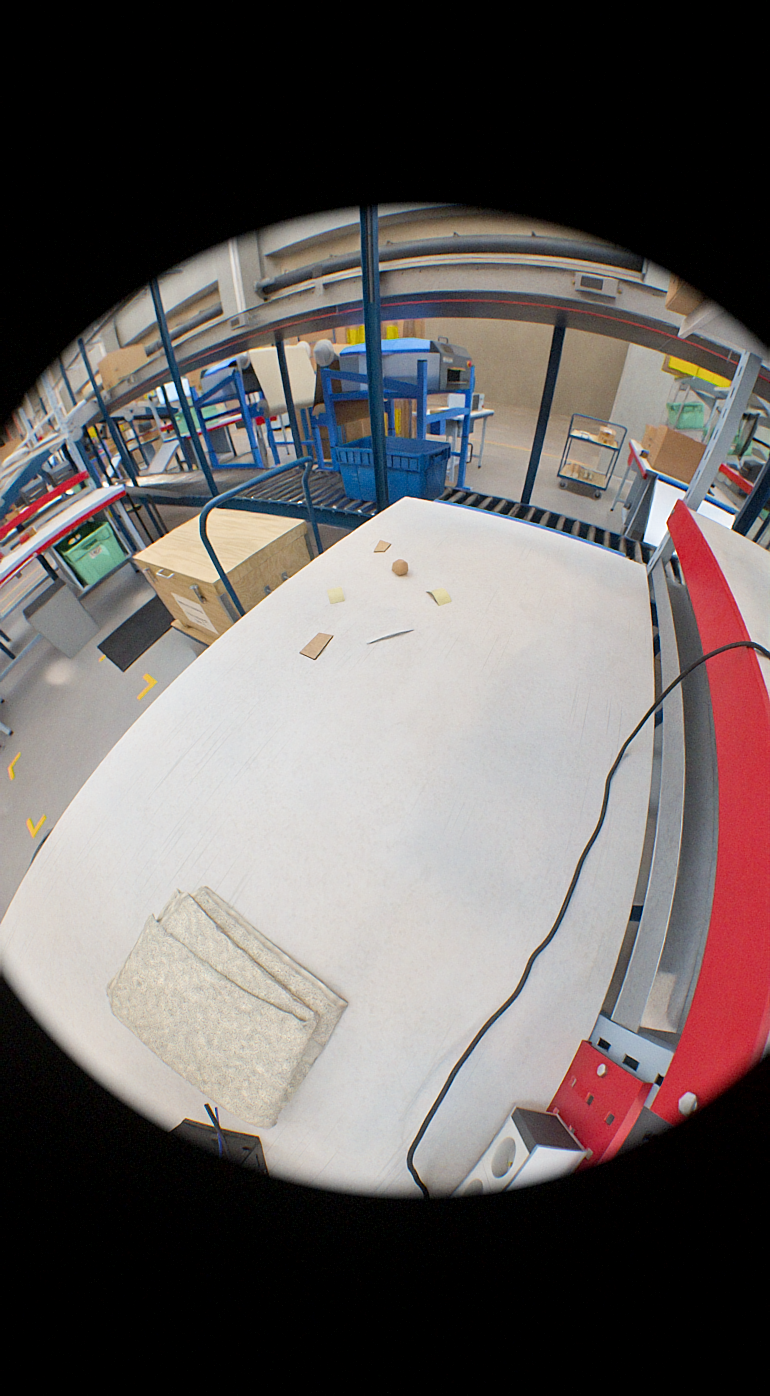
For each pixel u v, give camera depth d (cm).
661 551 60.7
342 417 204.7
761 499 63.5
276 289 360.1
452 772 37.6
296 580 61.0
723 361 47.9
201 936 23.8
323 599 57.0
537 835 33.1
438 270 54.2
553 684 45.7
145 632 181.7
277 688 44.7
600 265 190.6
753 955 10.5
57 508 142.5
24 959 17.2
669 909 22.7
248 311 78.5
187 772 36.5
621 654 49.9
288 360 193.7
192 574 104.7
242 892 28.8
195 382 276.6
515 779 37.1
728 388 103.0
